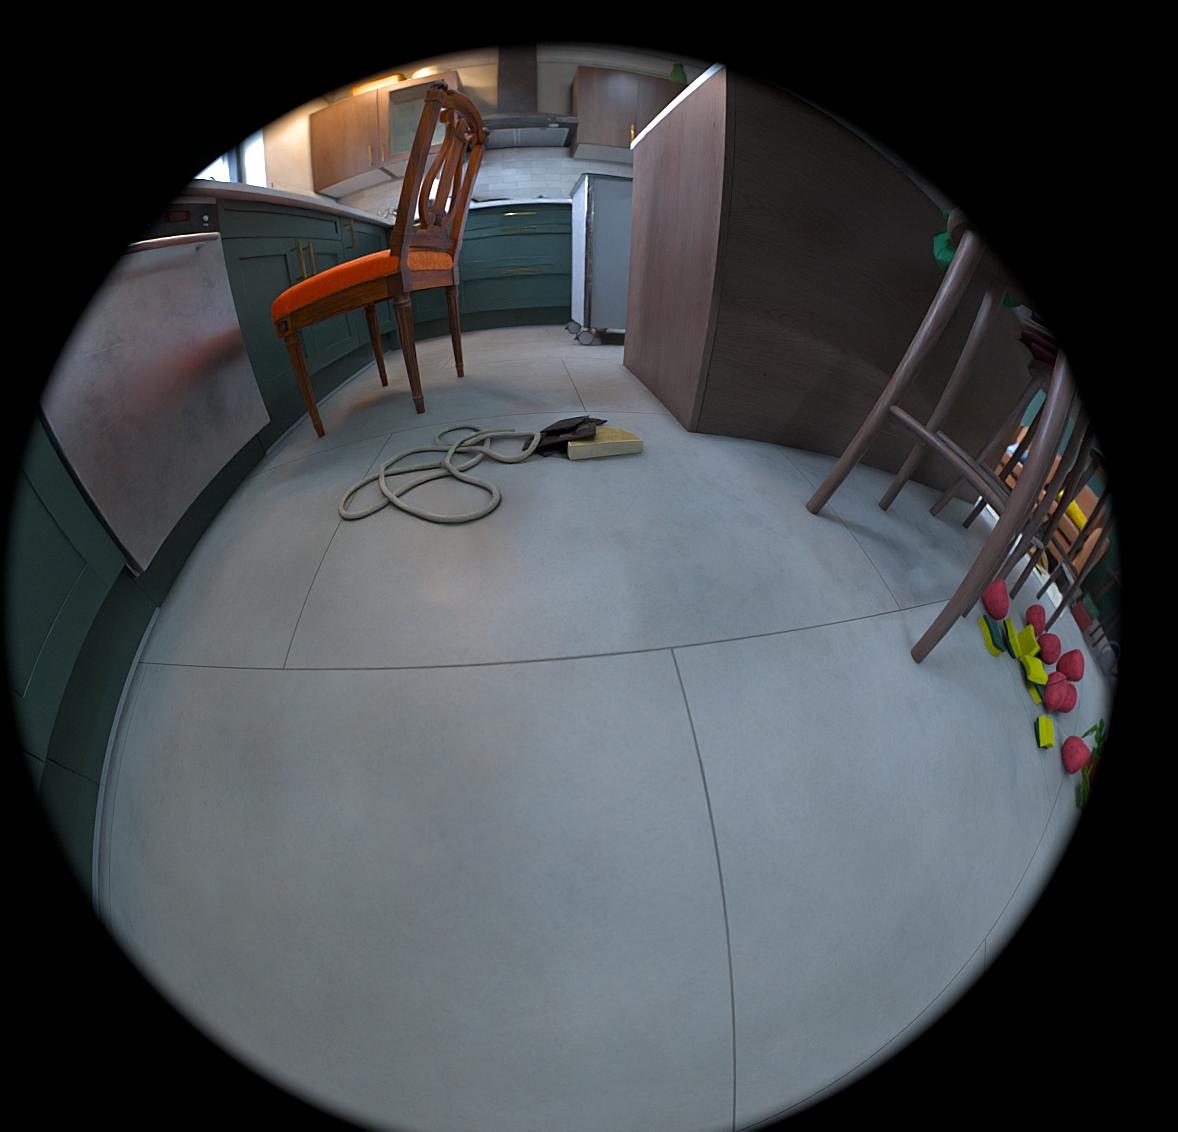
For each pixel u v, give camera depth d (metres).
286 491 0.565
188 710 0.262
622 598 0.384
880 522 0.517
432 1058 0.081
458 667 0.332
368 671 0.325
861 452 0.369
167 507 0.337
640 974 0.154
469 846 0.229
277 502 0.542
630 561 0.418
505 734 0.292
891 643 0.337
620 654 0.342
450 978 0.147
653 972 0.154
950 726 0.243
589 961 0.165
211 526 0.524
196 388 0.333
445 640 0.350
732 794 0.251
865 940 0.119
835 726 0.278
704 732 0.290
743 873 0.204
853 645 0.339
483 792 0.259
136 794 0.155
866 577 0.413
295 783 0.241
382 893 0.192
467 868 0.217
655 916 0.189
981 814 0.144
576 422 0.572
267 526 0.492
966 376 0.189
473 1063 0.084
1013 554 0.296
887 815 0.202
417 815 0.242
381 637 0.351
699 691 0.315
